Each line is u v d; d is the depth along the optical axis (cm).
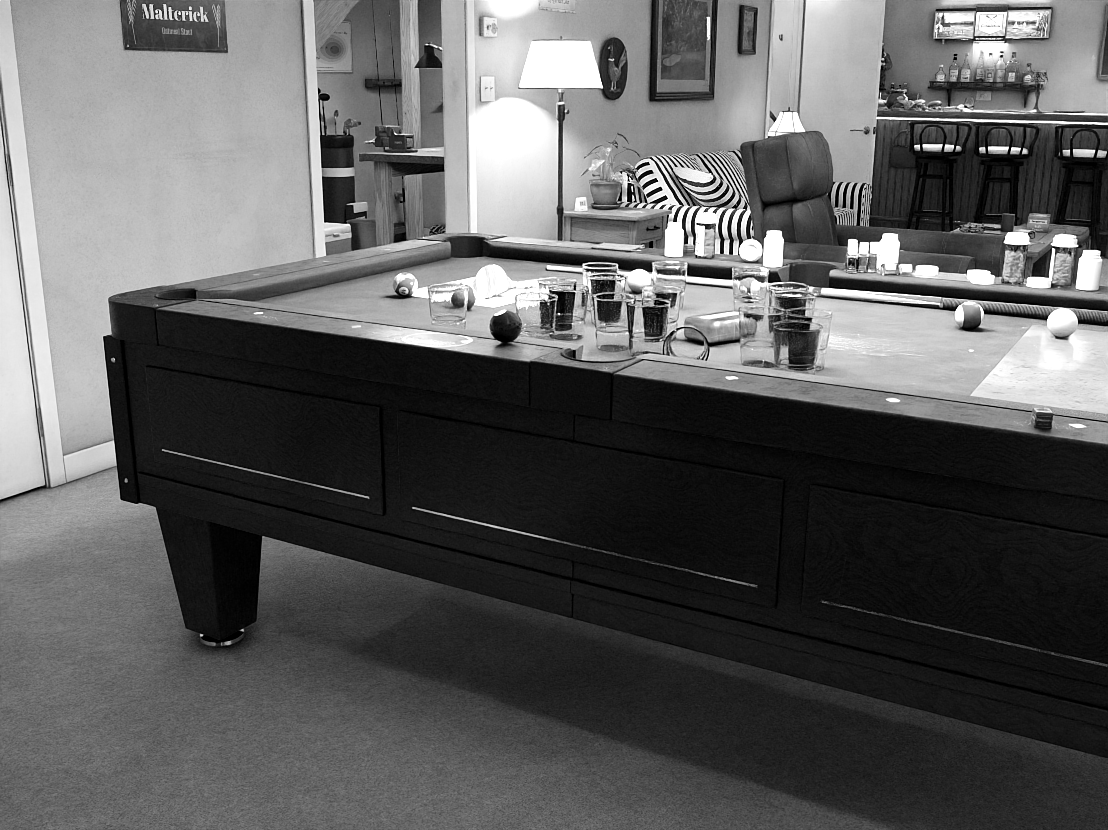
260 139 420.6
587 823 199.1
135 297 239.2
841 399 163.9
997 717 161.2
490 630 269.7
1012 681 158.9
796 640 174.0
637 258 299.5
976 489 155.1
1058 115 847.0
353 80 857.5
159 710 234.2
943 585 160.0
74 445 369.4
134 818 199.5
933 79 1037.0
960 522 156.6
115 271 373.5
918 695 166.6
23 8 331.2
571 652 259.4
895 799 205.7
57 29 341.9
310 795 206.5
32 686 243.1
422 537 208.7
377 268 294.3
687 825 198.5
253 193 421.6
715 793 207.6
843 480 164.6
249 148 416.6
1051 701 156.1
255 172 420.9
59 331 358.3
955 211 920.1
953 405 161.0
